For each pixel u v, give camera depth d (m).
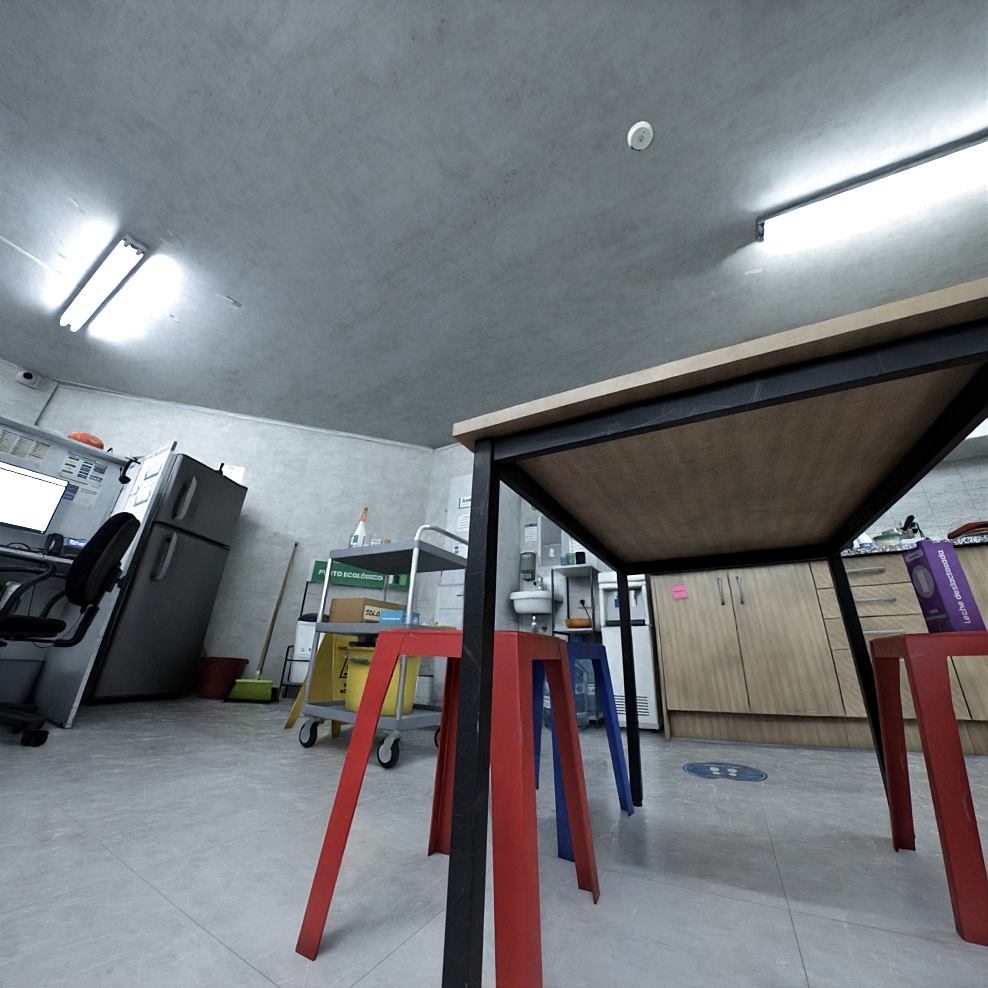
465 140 1.655
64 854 0.649
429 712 1.714
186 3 1.243
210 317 2.614
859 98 1.428
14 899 0.520
